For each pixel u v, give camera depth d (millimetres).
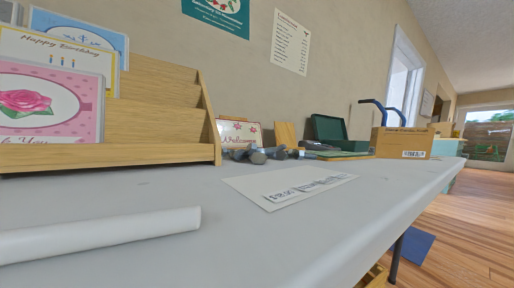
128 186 131
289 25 623
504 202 1497
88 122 179
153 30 390
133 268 52
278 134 573
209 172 189
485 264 718
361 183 163
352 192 134
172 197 111
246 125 485
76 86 179
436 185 179
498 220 1138
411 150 395
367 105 1108
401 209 107
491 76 2562
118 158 168
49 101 165
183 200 106
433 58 1944
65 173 164
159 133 230
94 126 181
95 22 334
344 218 89
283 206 101
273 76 615
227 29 490
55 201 99
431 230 981
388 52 1181
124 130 208
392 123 1972
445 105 3311
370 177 190
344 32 836
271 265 55
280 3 586
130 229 61
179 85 304
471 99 3462
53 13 248
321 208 101
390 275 607
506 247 841
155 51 398
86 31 266
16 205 92
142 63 319
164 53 409
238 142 454
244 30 521
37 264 52
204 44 460
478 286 606
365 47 981
